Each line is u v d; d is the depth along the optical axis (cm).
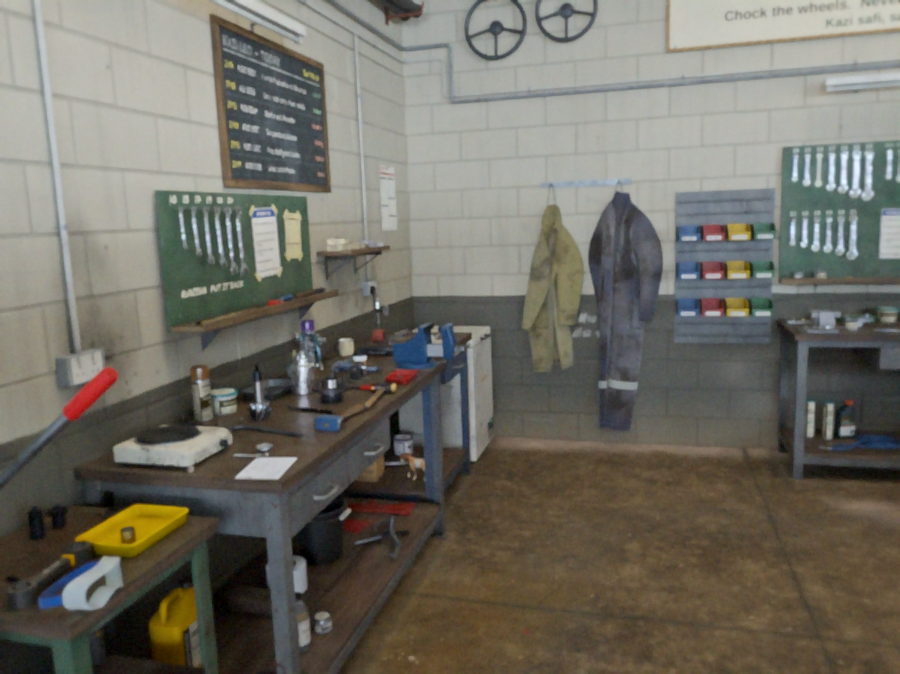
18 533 198.1
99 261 230.3
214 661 206.7
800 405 423.8
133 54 245.0
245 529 216.2
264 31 328.1
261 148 323.5
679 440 502.1
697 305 470.1
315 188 374.4
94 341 228.5
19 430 201.3
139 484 218.5
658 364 497.7
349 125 421.9
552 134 492.3
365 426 261.6
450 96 504.3
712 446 496.7
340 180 410.9
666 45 464.9
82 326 223.6
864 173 443.3
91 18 226.5
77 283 221.4
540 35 484.3
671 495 414.0
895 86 435.0
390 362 365.7
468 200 514.8
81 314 223.2
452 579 327.1
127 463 221.8
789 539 354.0
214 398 273.5
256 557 324.2
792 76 448.6
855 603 295.2
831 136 448.2
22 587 159.5
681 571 326.6
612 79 476.6
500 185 507.1
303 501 219.7
